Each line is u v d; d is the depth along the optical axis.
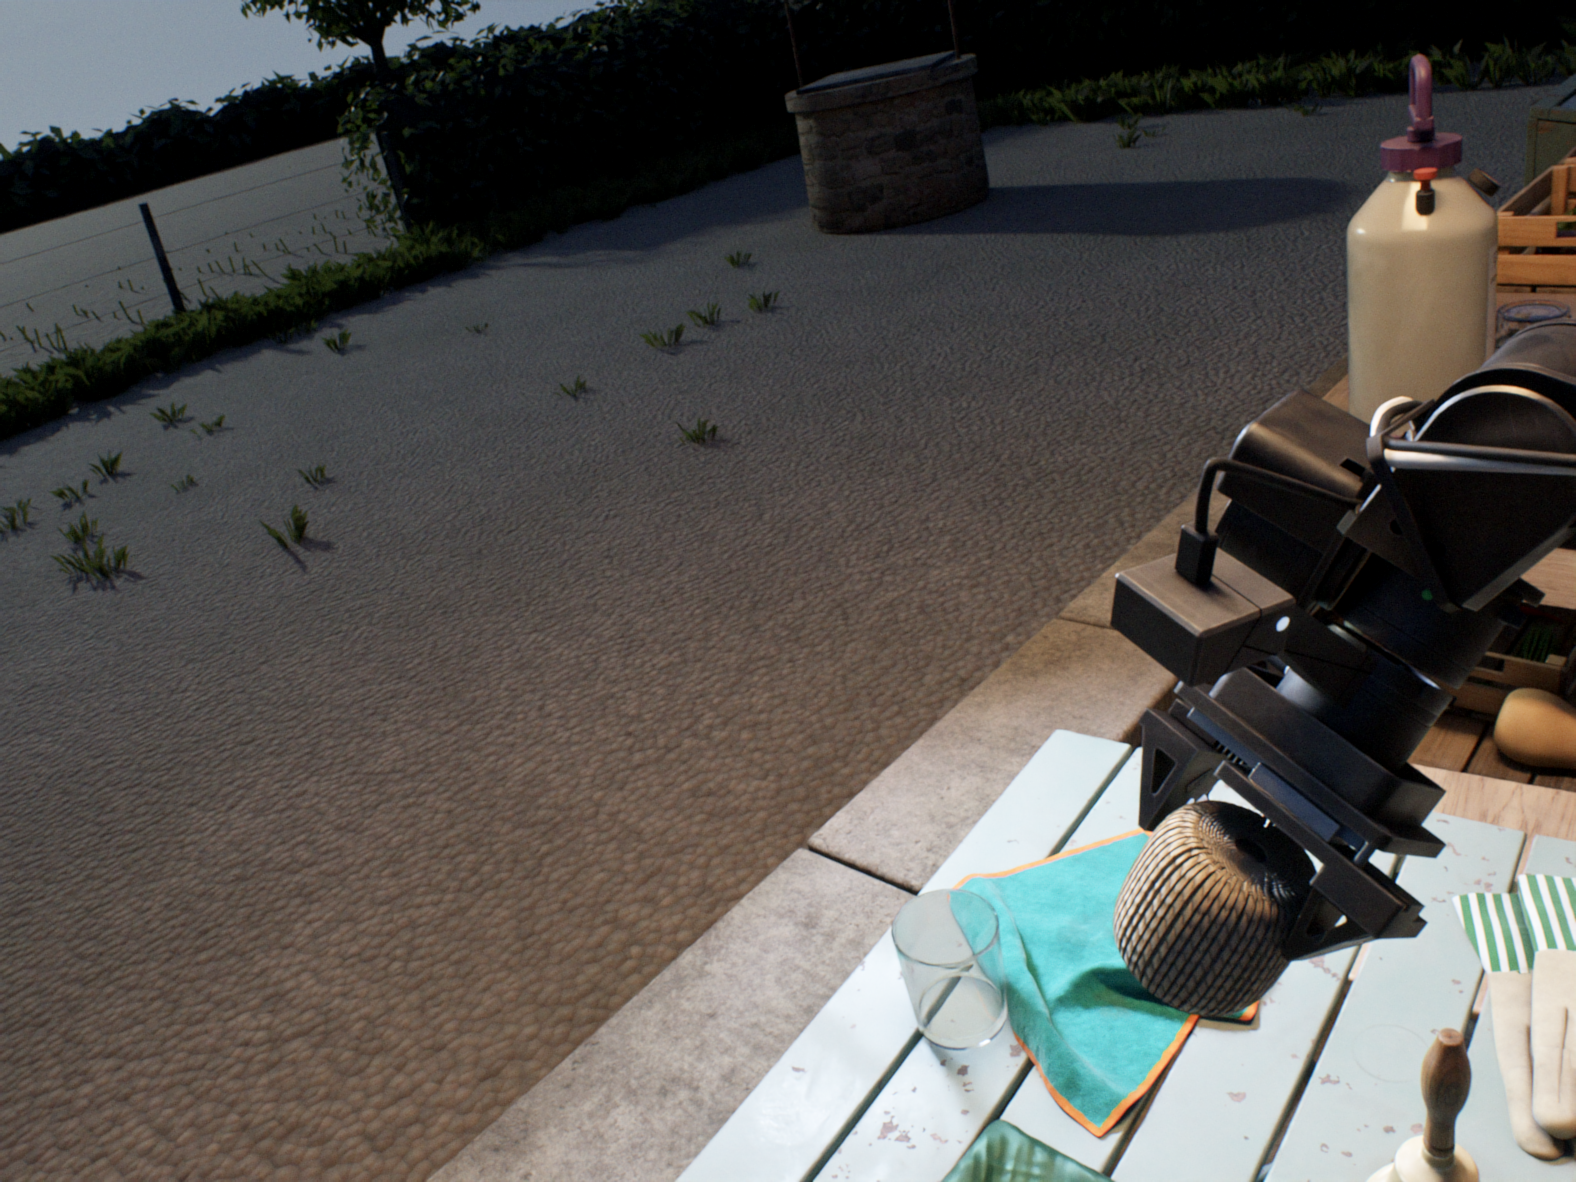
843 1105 0.856
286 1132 1.895
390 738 3.013
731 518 3.871
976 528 3.414
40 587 4.757
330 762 2.965
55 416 8.147
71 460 6.793
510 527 4.222
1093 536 3.215
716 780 2.545
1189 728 0.540
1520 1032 0.777
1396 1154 0.675
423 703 3.147
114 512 5.540
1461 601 0.411
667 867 2.315
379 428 5.878
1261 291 4.906
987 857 1.061
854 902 1.374
